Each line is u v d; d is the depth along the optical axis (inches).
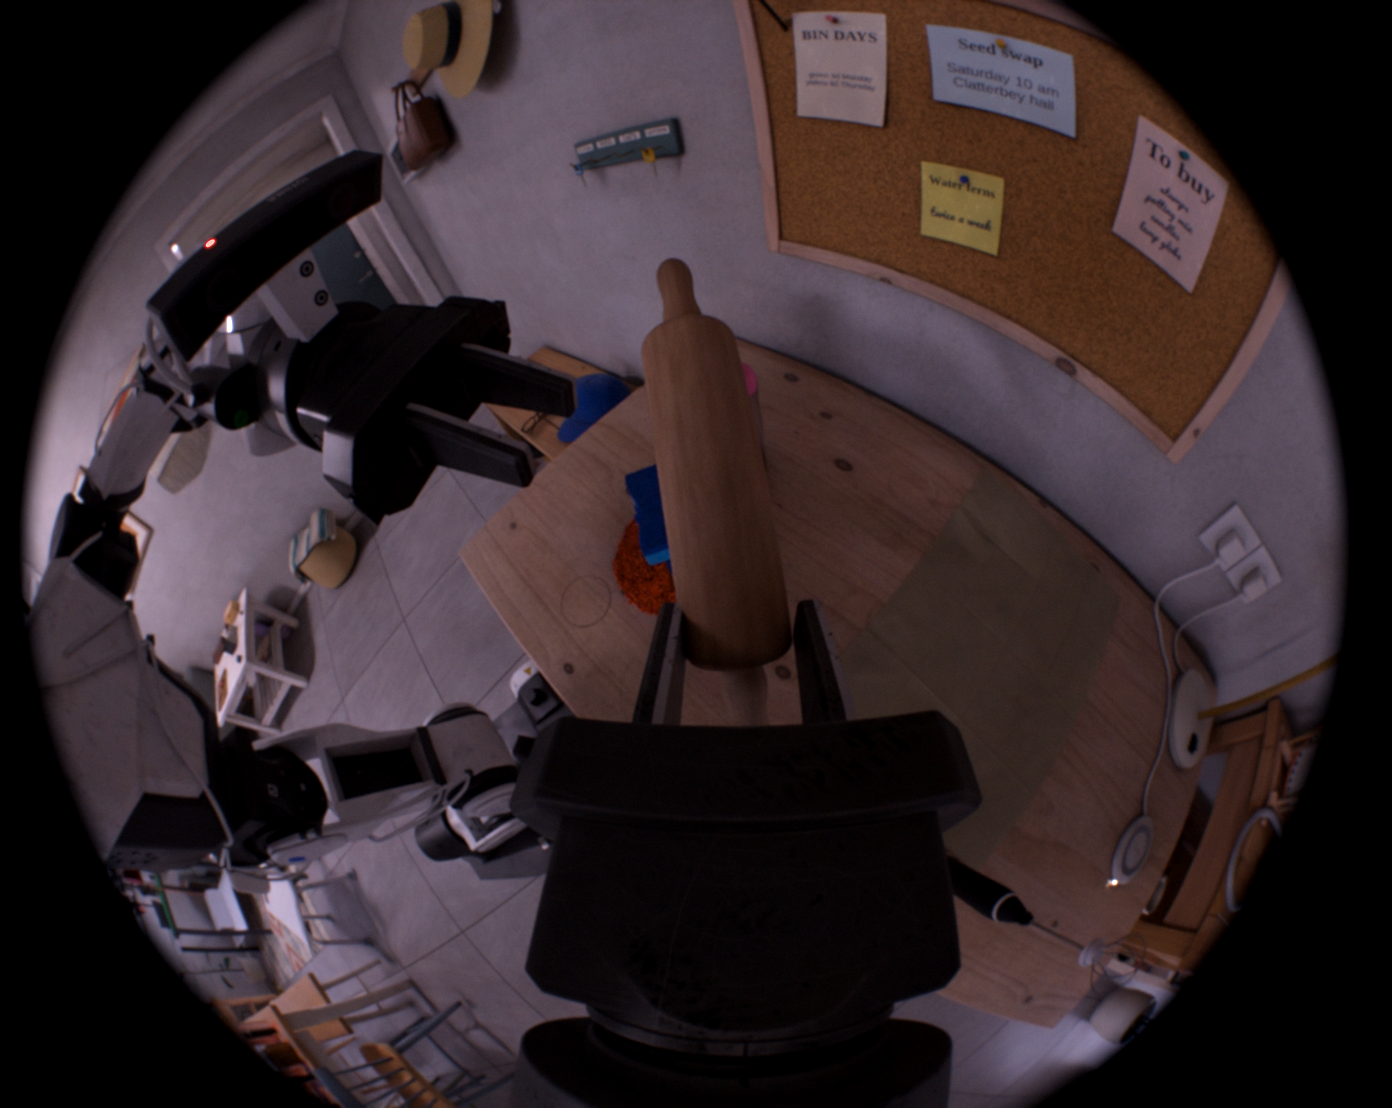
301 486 54.06
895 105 6.15
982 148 5.50
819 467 18.49
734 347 5.50
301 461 51.76
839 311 17.99
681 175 16.02
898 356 17.45
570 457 21.98
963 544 15.06
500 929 28.99
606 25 6.56
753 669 5.24
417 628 52.92
